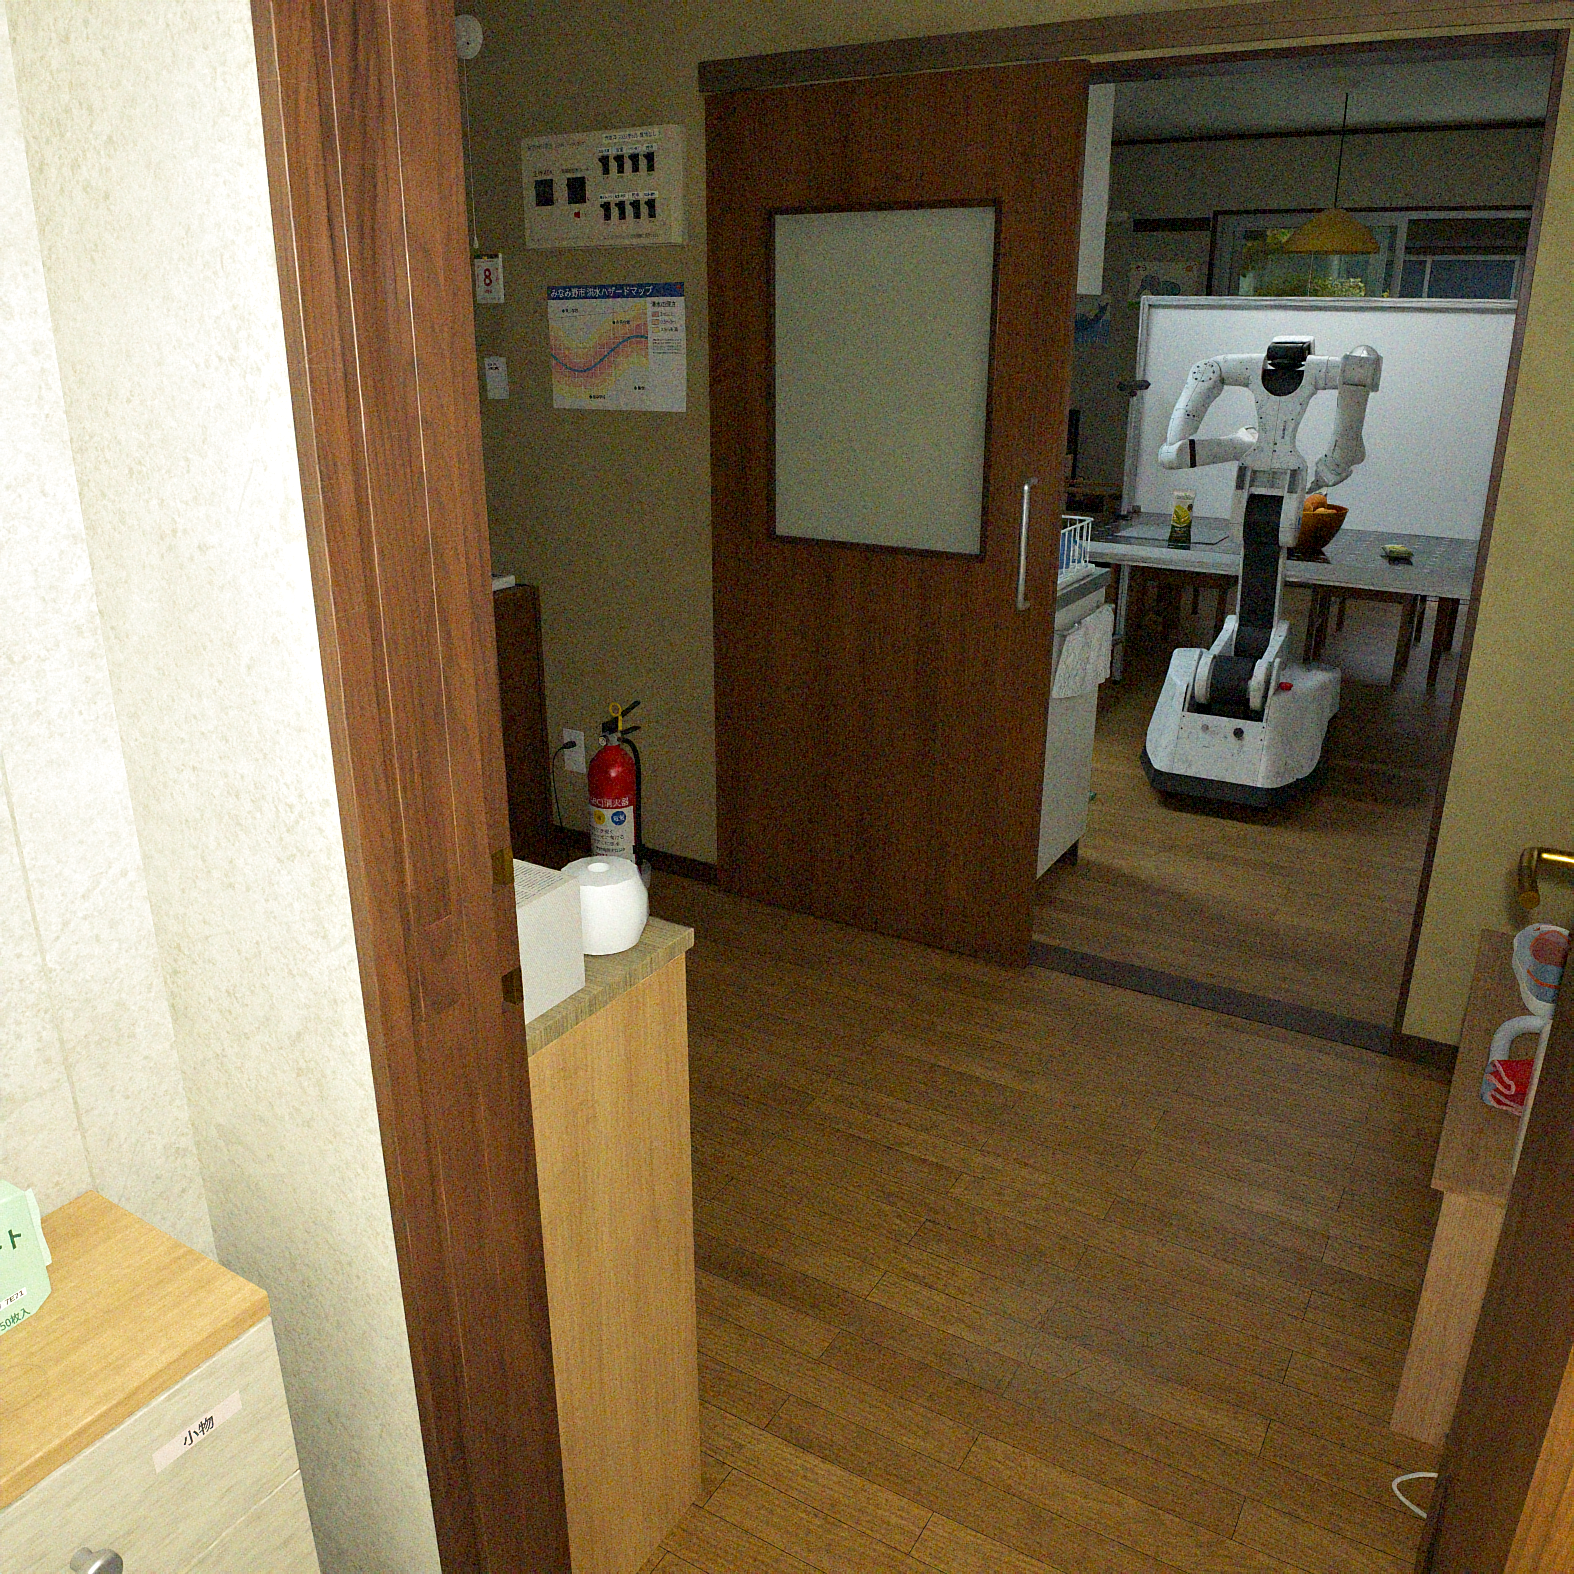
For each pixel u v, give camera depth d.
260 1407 0.927
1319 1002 2.903
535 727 3.618
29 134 0.834
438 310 0.792
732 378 2.994
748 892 3.416
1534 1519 0.697
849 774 3.143
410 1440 1.062
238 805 0.923
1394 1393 1.831
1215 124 6.484
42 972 0.966
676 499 3.224
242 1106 1.043
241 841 0.934
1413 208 6.509
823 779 3.187
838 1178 2.319
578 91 3.031
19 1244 0.875
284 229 0.726
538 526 3.483
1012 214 2.554
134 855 1.008
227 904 0.968
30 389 0.875
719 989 2.974
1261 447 3.969
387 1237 0.986
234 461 0.817
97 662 0.954
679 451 3.179
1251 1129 2.449
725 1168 2.347
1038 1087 2.591
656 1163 1.445
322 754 0.855
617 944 1.354
